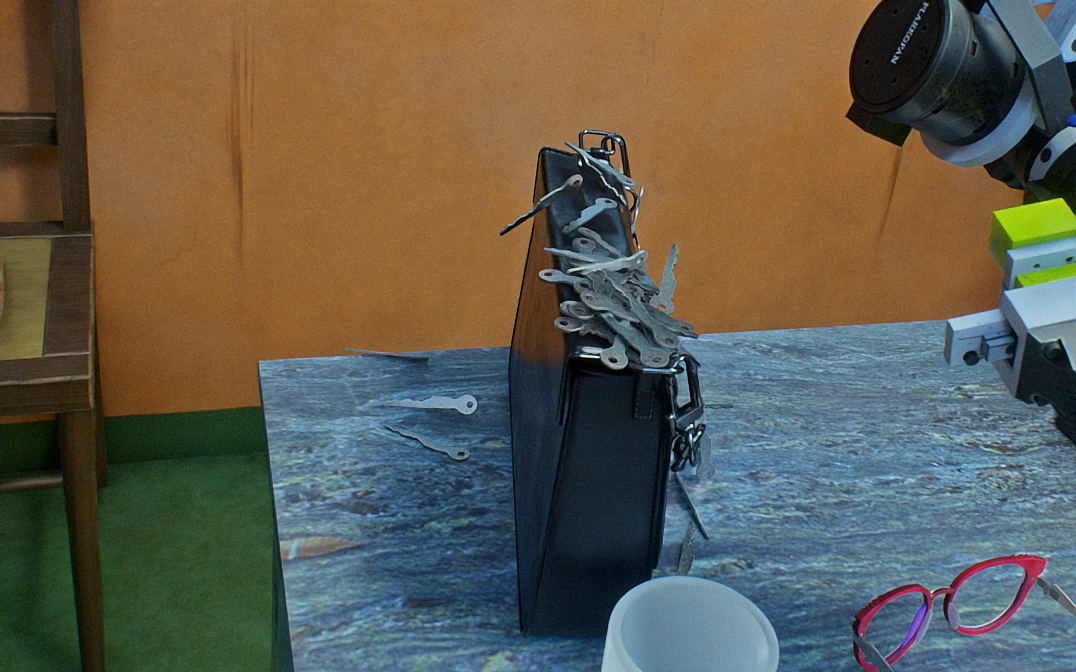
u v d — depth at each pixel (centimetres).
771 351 90.3
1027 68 47.0
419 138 171.8
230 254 169.3
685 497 71.7
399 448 71.8
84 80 151.6
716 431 78.9
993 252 46.6
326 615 58.4
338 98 164.8
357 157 169.7
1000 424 85.5
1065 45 47.0
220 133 161.0
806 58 189.5
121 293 166.2
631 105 181.9
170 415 177.5
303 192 169.1
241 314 174.2
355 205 172.9
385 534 64.5
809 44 188.5
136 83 154.1
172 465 179.6
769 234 202.9
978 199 216.7
